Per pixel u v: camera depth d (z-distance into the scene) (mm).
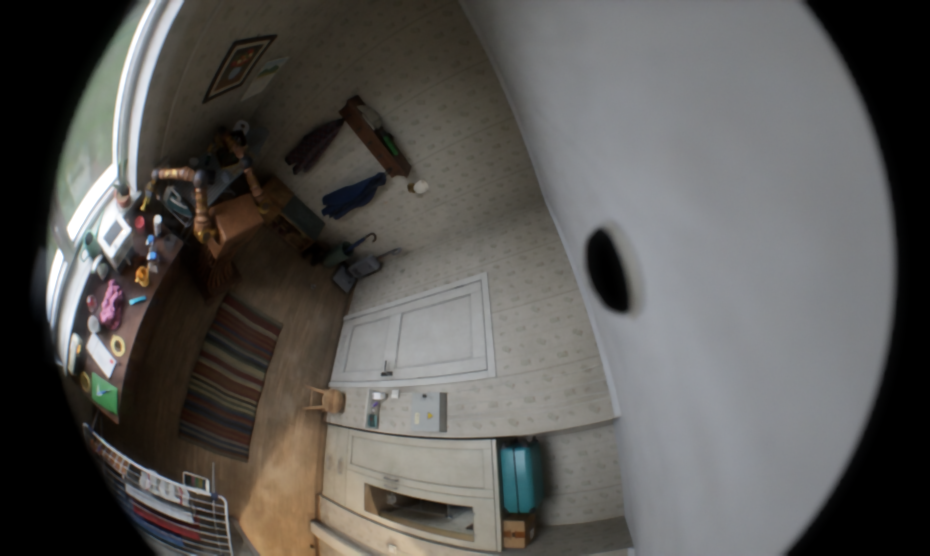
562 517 1090
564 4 207
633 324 578
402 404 1729
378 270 3046
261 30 471
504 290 1954
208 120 713
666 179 232
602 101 308
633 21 123
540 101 747
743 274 130
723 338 172
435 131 1787
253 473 980
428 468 1337
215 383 1085
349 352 2409
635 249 434
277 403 1582
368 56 1223
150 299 468
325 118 1556
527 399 1365
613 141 346
